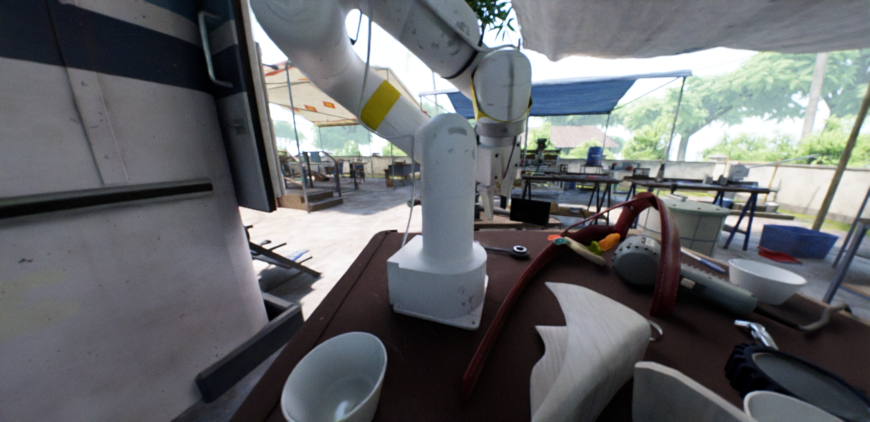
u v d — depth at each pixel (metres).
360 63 0.297
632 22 1.278
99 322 0.383
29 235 0.310
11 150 0.289
